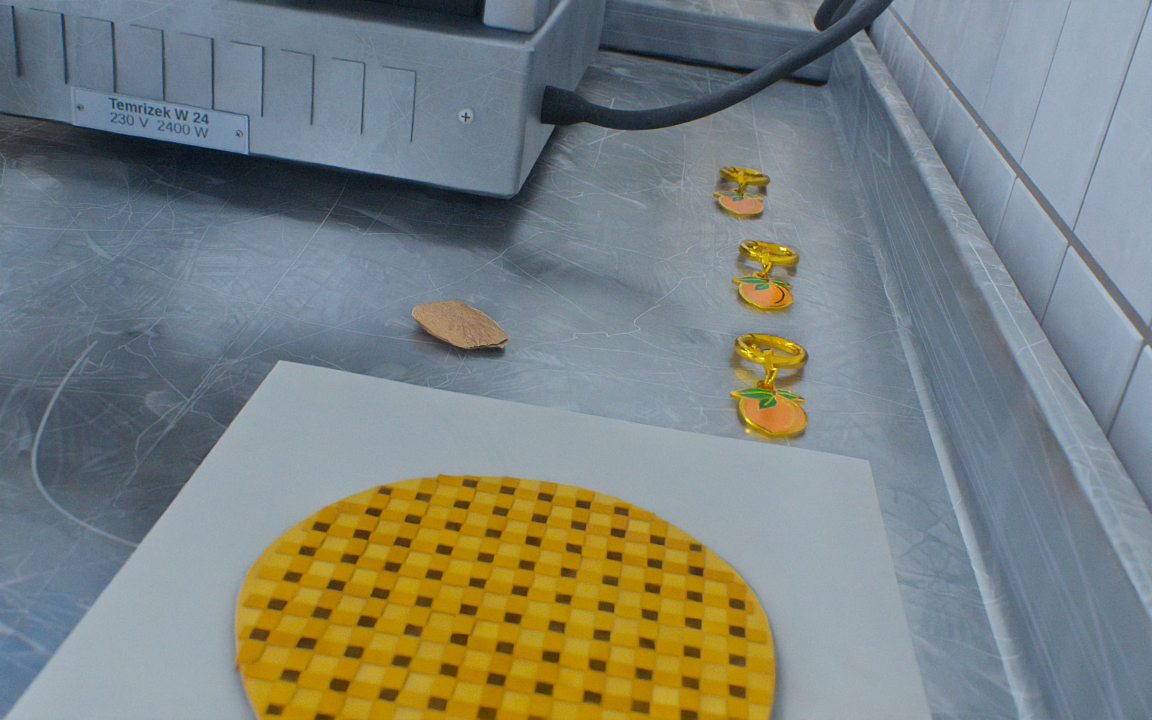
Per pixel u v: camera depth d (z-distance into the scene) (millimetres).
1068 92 404
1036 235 411
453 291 443
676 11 874
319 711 235
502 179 502
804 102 818
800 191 623
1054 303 382
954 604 305
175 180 511
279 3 484
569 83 652
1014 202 444
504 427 355
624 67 842
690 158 652
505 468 334
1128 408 311
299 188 523
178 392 349
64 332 373
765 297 474
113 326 381
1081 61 396
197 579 273
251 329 393
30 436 318
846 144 715
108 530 286
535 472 334
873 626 291
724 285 486
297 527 290
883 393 414
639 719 245
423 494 310
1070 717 252
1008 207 450
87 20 493
